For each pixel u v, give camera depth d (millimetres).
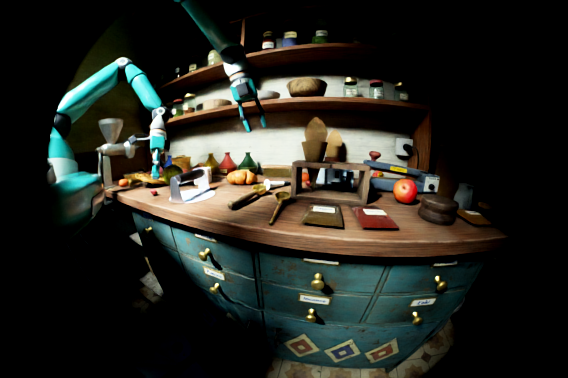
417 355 387
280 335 416
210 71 682
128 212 792
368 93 635
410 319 272
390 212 329
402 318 278
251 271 355
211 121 894
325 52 541
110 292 579
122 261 722
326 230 267
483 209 287
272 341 443
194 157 993
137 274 805
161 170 782
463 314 405
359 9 427
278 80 734
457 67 353
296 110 739
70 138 397
